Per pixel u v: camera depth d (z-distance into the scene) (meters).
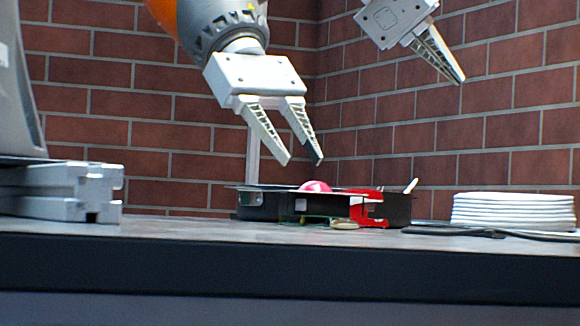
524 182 2.633
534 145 2.605
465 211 1.869
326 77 3.652
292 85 1.598
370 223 1.958
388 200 2.116
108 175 0.929
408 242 0.839
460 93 2.909
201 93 3.622
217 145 3.636
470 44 2.879
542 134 2.580
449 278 0.655
